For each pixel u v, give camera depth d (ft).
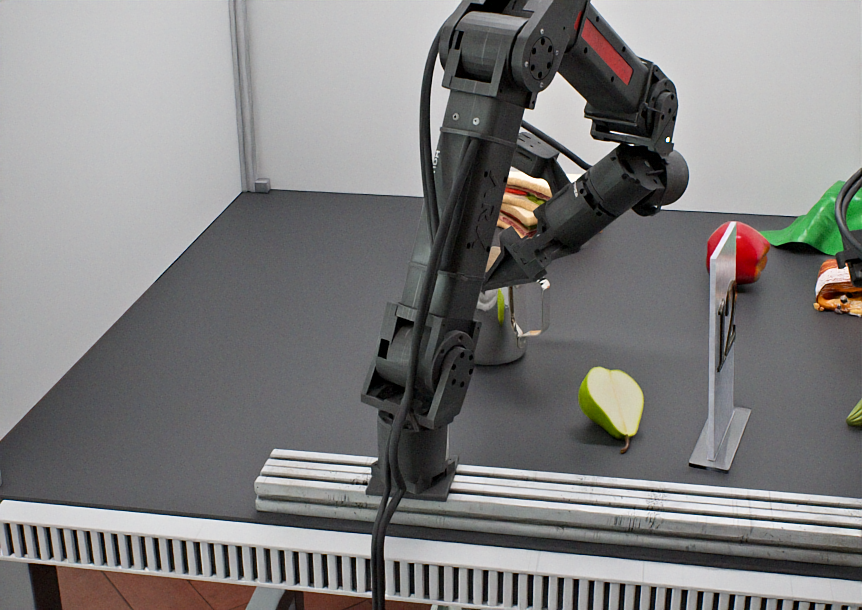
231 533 3.636
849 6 5.571
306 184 6.339
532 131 4.338
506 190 5.763
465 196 3.408
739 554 3.497
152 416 4.246
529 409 4.278
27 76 4.121
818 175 5.886
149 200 5.187
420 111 3.494
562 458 3.986
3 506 3.769
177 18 5.359
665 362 4.594
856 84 5.697
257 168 6.350
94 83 4.613
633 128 4.131
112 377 4.507
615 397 4.116
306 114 6.194
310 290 5.210
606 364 4.582
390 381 3.629
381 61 6.026
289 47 6.076
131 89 4.939
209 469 3.936
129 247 5.018
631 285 5.241
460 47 3.472
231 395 4.379
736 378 4.477
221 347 4.725
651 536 3.526
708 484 3.843
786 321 4.911
